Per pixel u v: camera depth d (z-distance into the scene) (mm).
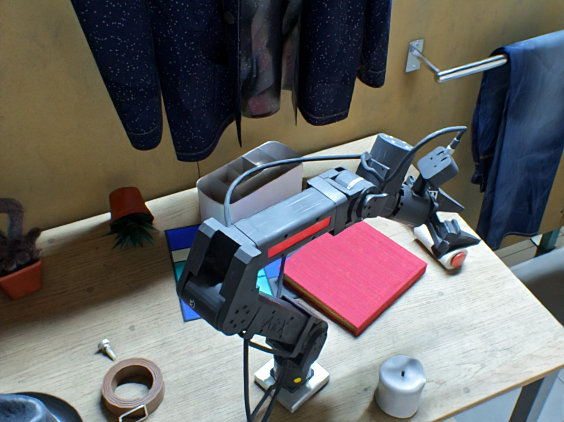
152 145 1243
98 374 1204
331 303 1278
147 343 1249
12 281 1278
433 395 1179
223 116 1343
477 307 1311
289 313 1012
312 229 939
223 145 1515
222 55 1264
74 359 1226
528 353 1240
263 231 879
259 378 1180
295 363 1114
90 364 1218
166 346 1245
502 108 1702
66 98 1291
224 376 1202
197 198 1517
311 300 1312
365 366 1218
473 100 1764
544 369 1217
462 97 1740
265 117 1515
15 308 1304
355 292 1297
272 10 1242
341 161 1607
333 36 1258
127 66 1129
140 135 1221
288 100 1512
